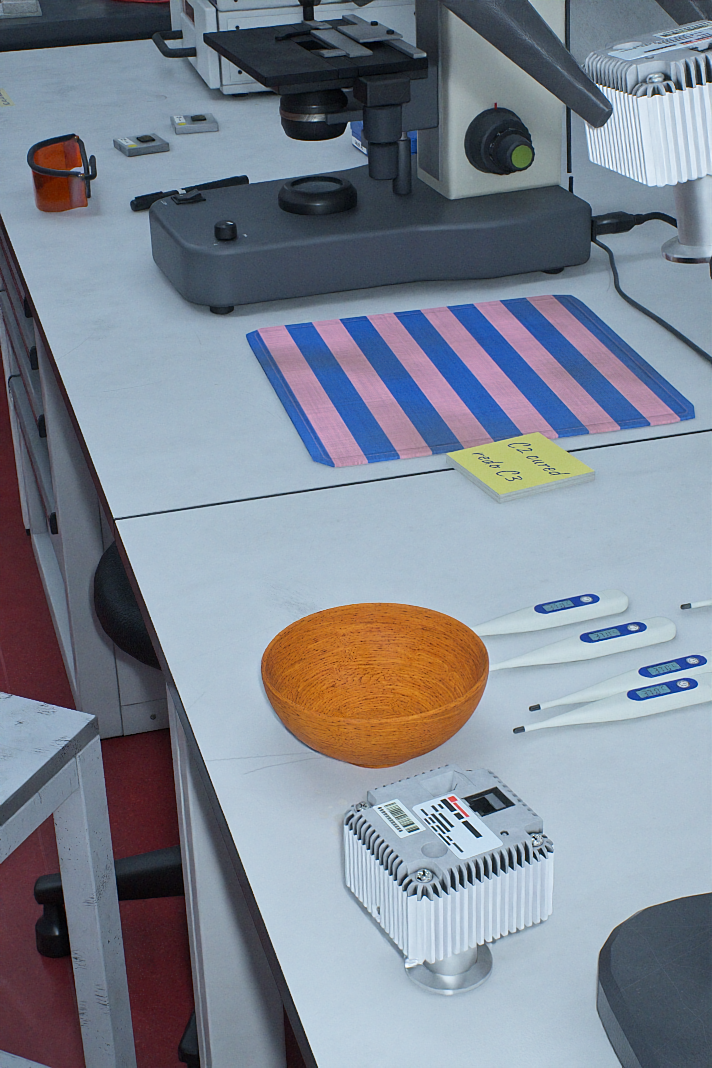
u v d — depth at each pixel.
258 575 1.142
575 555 1.154
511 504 1.221
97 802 1.339
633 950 0.769
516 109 1.616
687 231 0.708
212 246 1.535
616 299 1.570
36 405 2.187
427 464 1.282
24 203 1.874
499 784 0.792
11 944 1.975
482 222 1.575
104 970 1.395
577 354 1.451
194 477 1.273
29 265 1.696
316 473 1.274
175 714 1.308
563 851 0.883
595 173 1.913
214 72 2.217
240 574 1.144
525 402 1.368
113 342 1.512
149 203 1.838
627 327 1.509
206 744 0.975
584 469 1.251
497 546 1.168
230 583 1.134
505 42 0.689
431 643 0.991
